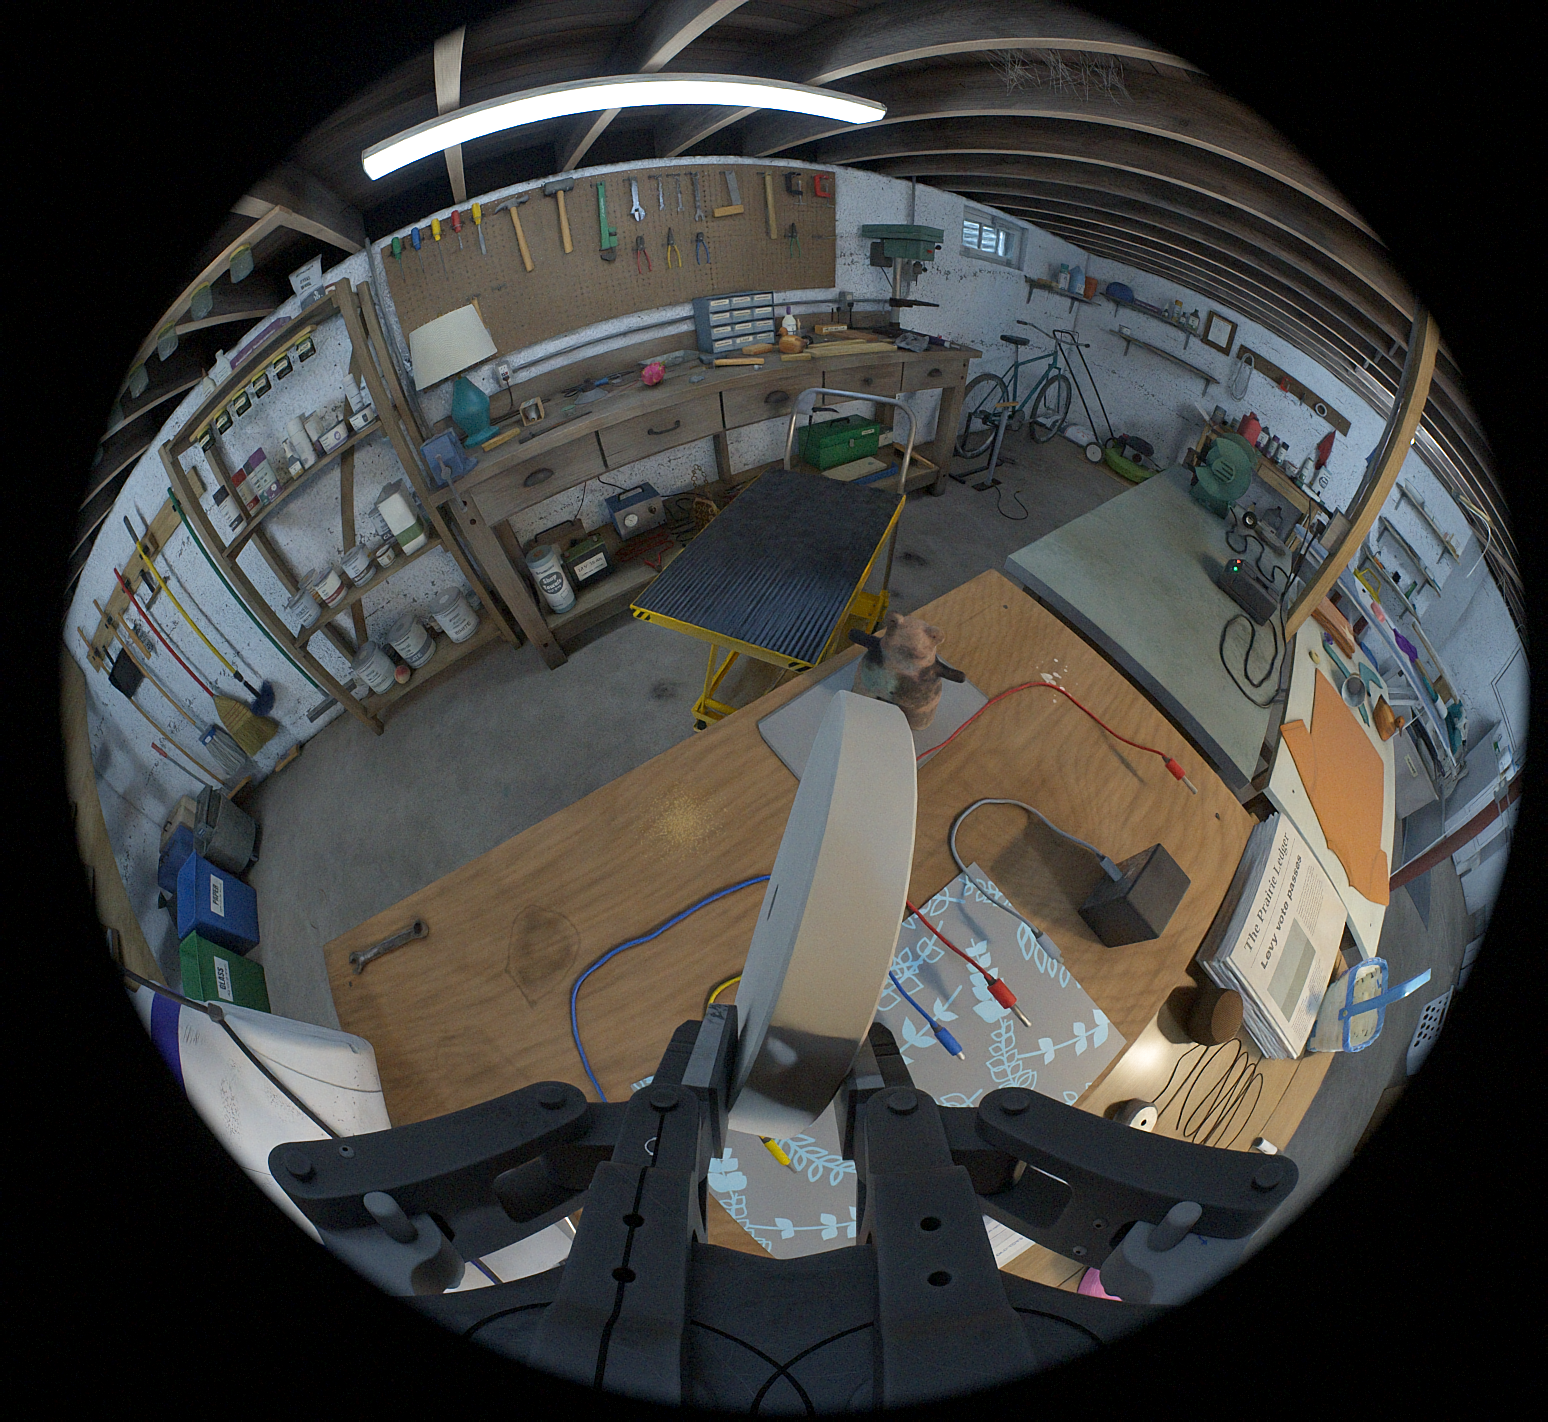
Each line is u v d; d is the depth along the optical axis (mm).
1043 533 2162
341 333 609
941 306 1988
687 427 1280
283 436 668
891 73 341
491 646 1751
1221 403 1903
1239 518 873
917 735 474
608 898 375
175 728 609
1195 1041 258
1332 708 507
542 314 1085
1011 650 547
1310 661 598
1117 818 400
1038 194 967
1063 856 383
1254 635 560
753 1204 193
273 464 691
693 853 405
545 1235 118
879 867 74
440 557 1514
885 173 1173
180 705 628
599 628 1781
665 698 1557
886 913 70
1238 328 1351
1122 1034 259
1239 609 610
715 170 911
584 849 404
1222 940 322
